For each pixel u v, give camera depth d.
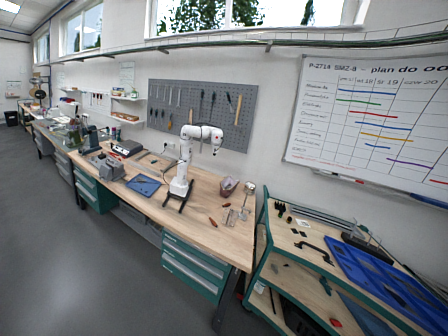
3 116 4.151
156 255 1.287
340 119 0.855
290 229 0.823
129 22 1.791
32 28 4.146
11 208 1.511
